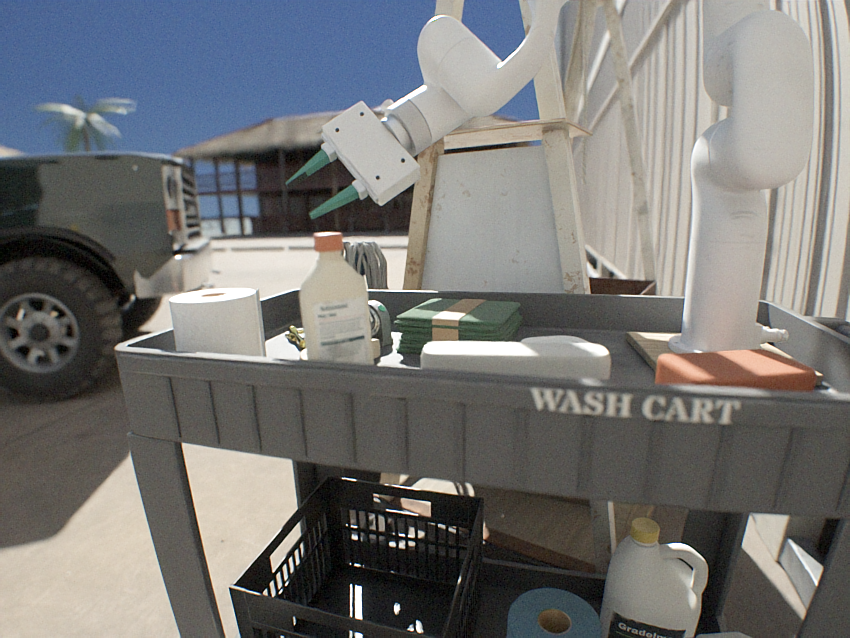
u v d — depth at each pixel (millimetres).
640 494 408
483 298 855
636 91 3477
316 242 492
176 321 577
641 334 736
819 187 1125
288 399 489
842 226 1026
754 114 462
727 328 588
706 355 509
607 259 5103
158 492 592
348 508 1004
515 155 951
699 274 601
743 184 512
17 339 2531
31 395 2563
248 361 491
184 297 603
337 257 499
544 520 1267
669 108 2618
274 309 885
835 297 1044
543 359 501
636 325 792
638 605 703
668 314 773
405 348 724
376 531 999
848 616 379
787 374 444
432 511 946
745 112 467
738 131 477
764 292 1461
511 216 986
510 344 539
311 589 944
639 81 3427
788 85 443
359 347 520
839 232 1040
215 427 525
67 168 2392
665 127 2724
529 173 943
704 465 386
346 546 1101
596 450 410
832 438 349
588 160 7367
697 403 370
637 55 3323
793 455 359
